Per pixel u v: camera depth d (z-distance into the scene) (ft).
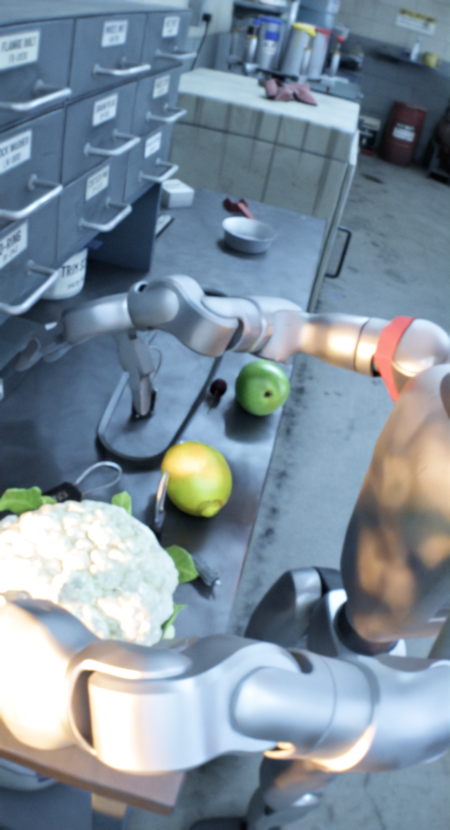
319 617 2.569
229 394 2.873
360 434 7.610
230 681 0.839
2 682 1.018
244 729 0.820
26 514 1.711
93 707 0.799
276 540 6.051
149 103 2.632
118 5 2.246
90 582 1.514
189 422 2.629
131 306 2.068
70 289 3.278
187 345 2.023
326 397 8.103
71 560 1.552
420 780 4.184
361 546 2.140
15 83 1.477
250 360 3.125
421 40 17.929
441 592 1.781
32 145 1.712
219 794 3.956
